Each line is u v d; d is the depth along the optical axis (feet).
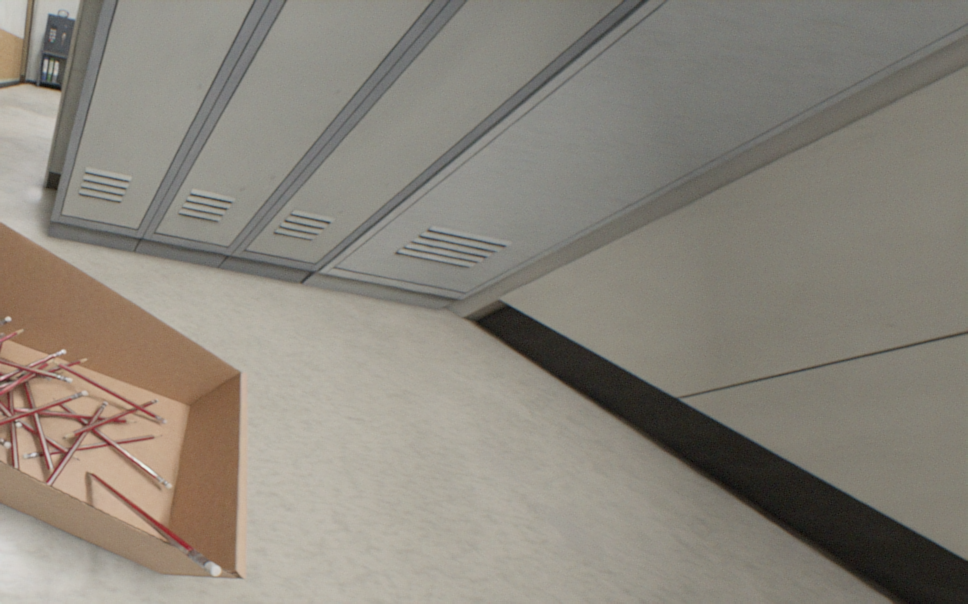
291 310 2.379
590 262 2.196
